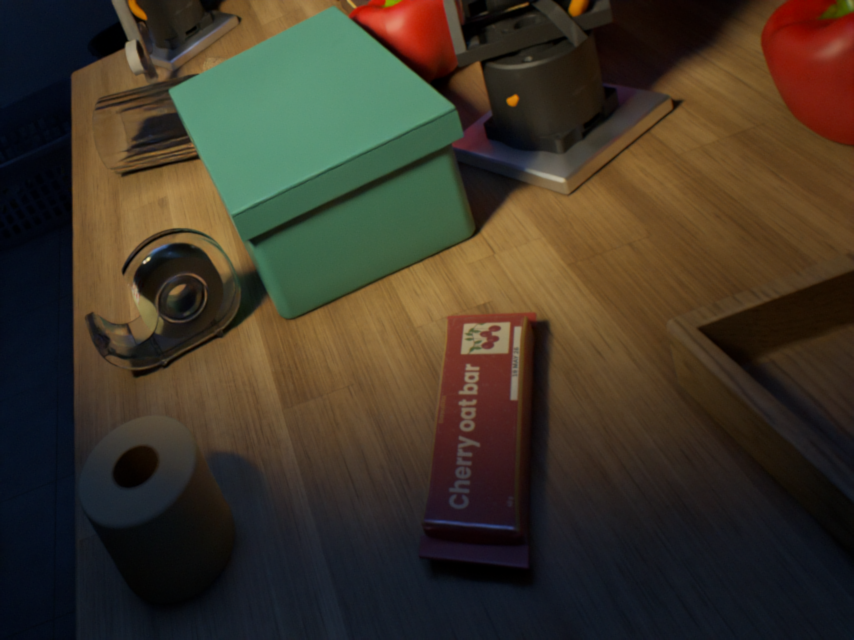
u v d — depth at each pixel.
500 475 0.414
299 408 0.516
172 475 0.440
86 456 0.558
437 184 0.542
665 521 0.391
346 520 0.449
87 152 0.882
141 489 0.442
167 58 0.944
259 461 0.499
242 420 0.527
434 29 0.675
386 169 0.529
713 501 0.391
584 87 0.560
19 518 1.877
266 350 0.562
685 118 0.570
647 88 0.605
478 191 0.595
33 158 2.557
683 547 0.381
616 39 0.660
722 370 0.392
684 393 0.431
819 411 0.396
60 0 2.828
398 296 0.551
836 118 0.484
